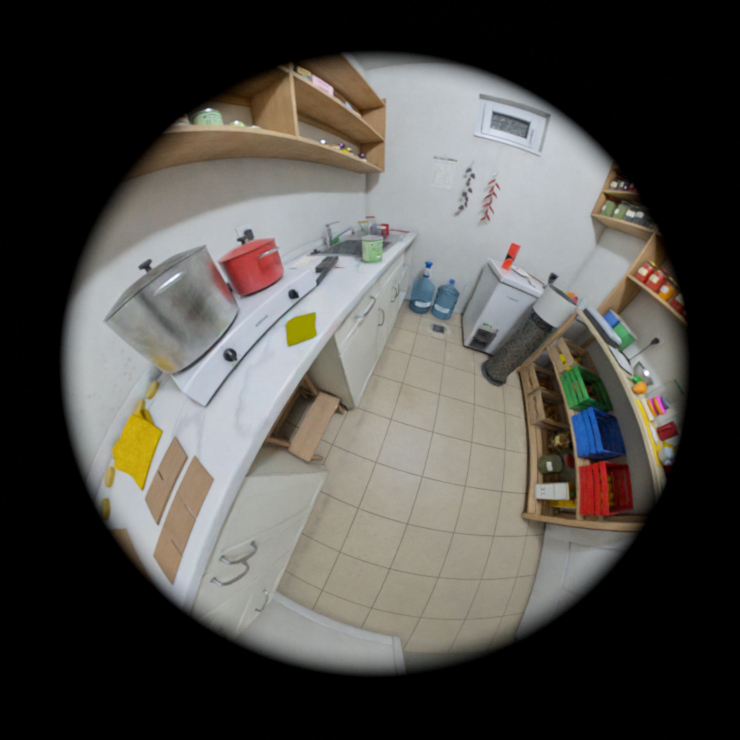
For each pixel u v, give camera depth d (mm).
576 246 670
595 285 635
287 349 357
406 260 1635
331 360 628
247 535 228
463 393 1253
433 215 1154
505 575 372
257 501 276
